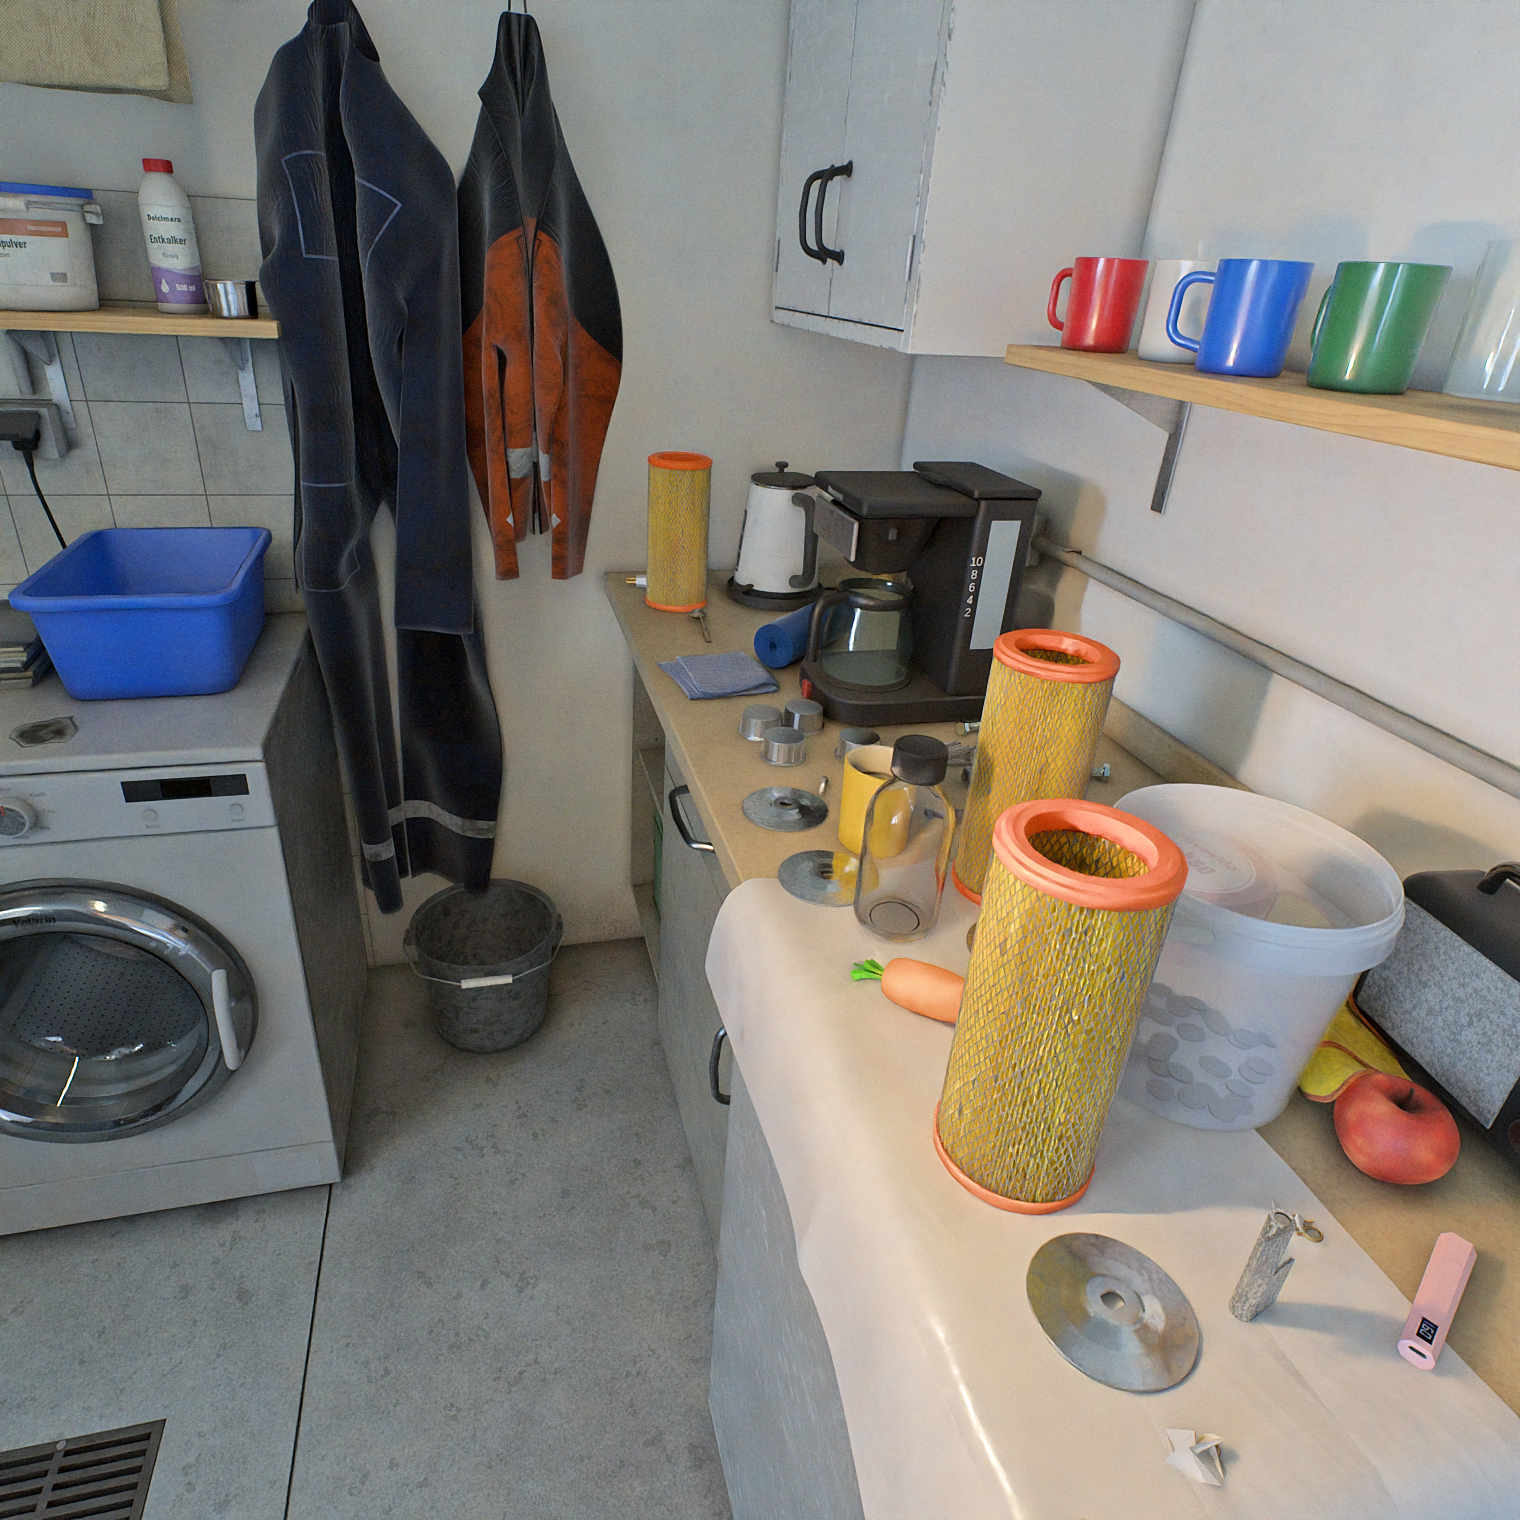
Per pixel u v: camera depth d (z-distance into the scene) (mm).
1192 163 1118
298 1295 1481
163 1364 1380
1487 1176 681
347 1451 1293
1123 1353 549
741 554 1731
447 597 1654
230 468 1641
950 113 1088
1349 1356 559
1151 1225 630
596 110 1545
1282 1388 540
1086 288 1076
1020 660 838
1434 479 860
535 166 1467
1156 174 1172
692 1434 1334
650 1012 2077
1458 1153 698
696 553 1653
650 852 2180
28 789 1220
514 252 1492
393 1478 1268
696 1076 1476
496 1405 1354
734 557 1937
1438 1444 516
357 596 1663
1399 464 891
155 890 1326
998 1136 615
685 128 1585
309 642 1667
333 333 1455
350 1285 1499
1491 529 814
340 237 1512
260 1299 1472
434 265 1477
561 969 2187
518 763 2026
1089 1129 610
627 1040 1999
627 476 1815
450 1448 1303
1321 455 973
